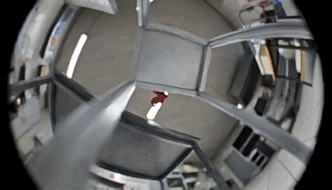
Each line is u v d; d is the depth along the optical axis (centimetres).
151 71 50.9
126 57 204.5
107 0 70.6
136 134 53.6
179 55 51.9
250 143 264.3
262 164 137.1
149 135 50.6
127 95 27.4
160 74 52.4
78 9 102.0
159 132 56.8
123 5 157.8
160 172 70.6
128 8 165.0
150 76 51.5
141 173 66.0
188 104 275.7
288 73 79.4
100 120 8.2
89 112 9.0
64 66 155.8
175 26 208.4
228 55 267.7
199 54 54.4
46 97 126.3
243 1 100.3
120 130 50.6
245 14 140.0
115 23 171.0
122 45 193.8
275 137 10.7
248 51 284.2
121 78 214.6
